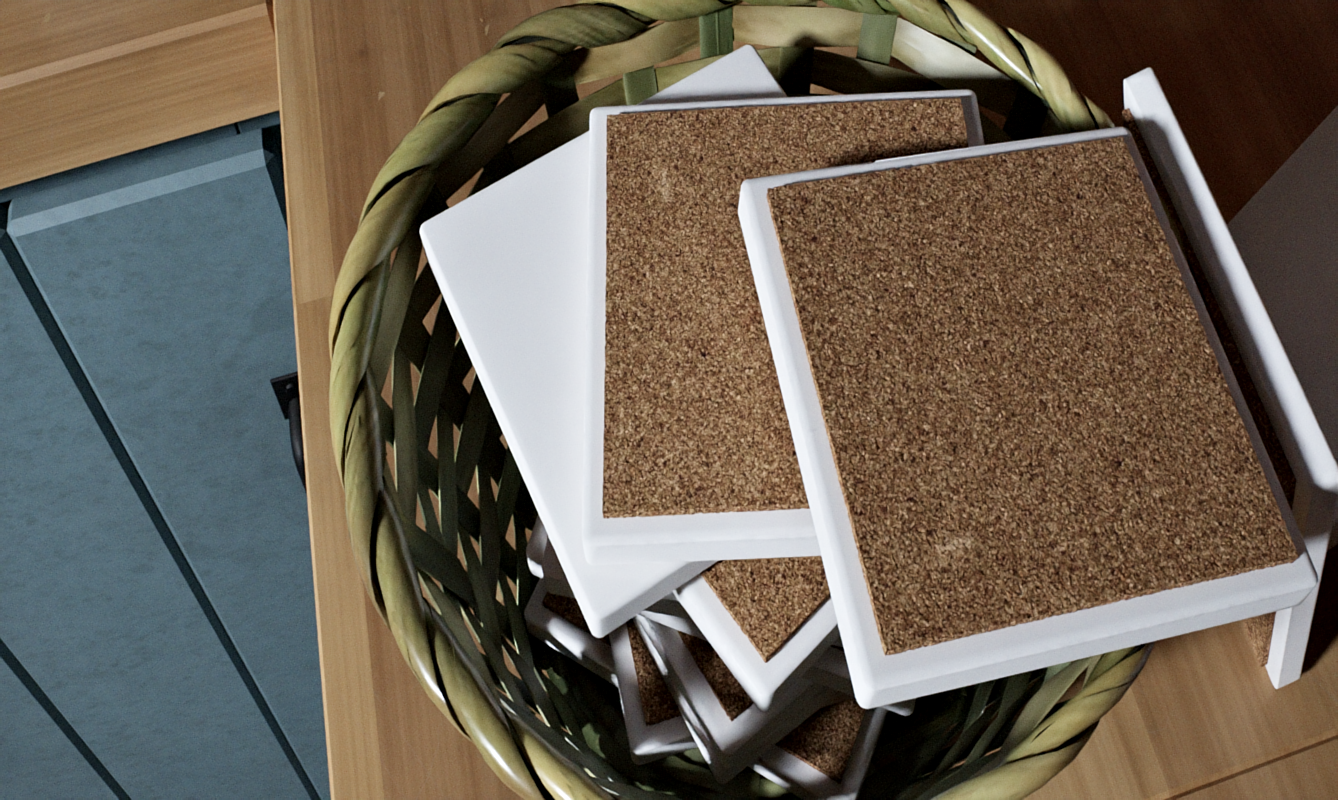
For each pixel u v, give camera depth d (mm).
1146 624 246
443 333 341
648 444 276
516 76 340
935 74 351
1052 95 329
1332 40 458
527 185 324
